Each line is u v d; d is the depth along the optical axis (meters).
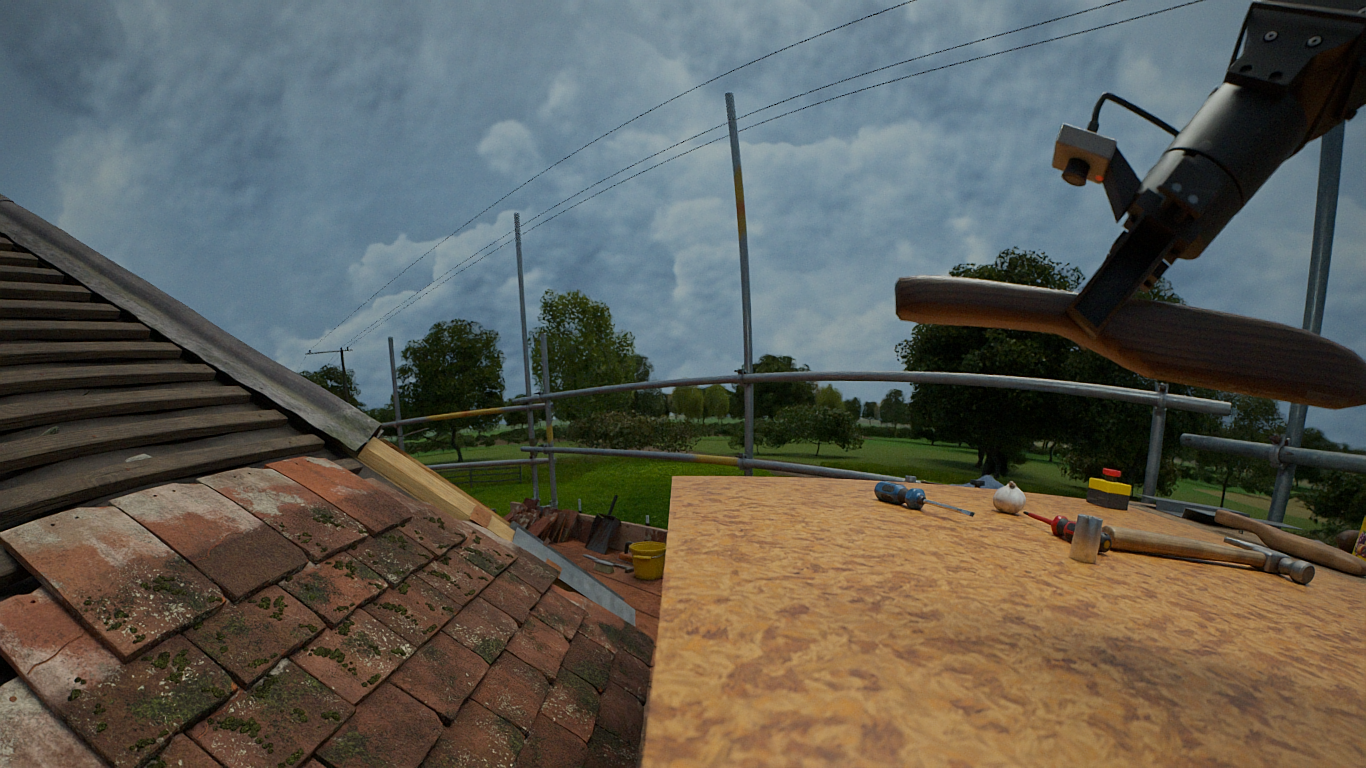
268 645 0.543
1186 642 0.220
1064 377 26.235
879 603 0.318
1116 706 0.175
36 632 0.365
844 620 0.296
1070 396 26.843
